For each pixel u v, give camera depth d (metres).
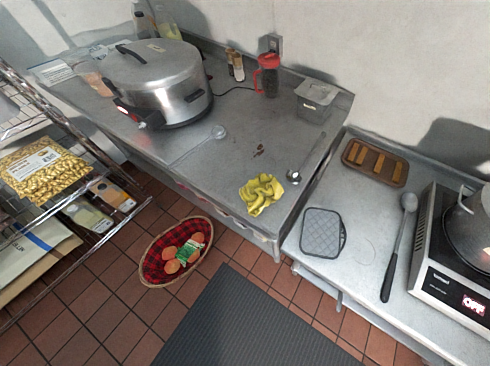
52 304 1.171
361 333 1.199
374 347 1.166
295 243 0.784
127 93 0.754
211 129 0.886
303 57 1.063
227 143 0.892
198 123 0.954
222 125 0.958
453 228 0.718
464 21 0.677
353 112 1.135
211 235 1.304
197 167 0.804
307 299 1.281
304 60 1.072
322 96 0.912
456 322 0.671
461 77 0.782
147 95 0.763
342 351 1.142
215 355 1.093
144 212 1.536
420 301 0.699
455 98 0.840
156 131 0.903
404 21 0.756
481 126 0.861
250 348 1.119
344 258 0.765
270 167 0.831
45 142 1.062
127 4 1.270
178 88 0.802
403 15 0.745
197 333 1.141
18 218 1.132
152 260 1.239
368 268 0.750
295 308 1.248
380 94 0.988
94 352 1.068
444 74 0.803
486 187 0.654
